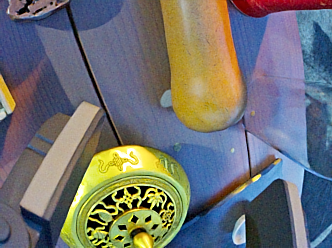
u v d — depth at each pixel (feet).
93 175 0.510
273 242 0.201
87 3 0.501
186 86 0.543
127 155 0.550
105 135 0.624
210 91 0.526
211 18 0.487
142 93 0.640
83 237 0.521
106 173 0.515
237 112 0.555
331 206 10.209
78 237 0.525
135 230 0.538
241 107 0.557
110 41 0.559
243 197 0.930
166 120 0.698
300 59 0.926
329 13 5.328
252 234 0.241
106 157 0.533
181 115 0.582
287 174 1.130
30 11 0.404
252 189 0.944
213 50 0.507
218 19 0.495
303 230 0.190
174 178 0.600
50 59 0.502
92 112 0.202
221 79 0.524
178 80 0.556
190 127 0.595
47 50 0.492
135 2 0.555
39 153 0.167
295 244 0.174
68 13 0.520
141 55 0.607
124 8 0.548
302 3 0.514
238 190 0.909
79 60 0.537
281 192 0.229
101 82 0.579
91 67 0.558
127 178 0.534
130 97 0.627
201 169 0.818
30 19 0.417
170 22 0.513
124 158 0.542
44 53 0.490
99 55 0.557
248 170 0.947
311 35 5.039
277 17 0.795
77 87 0.554
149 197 0.564
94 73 0.565
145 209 0.548
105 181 0.509
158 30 0.608
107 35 0.551
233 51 0.542
